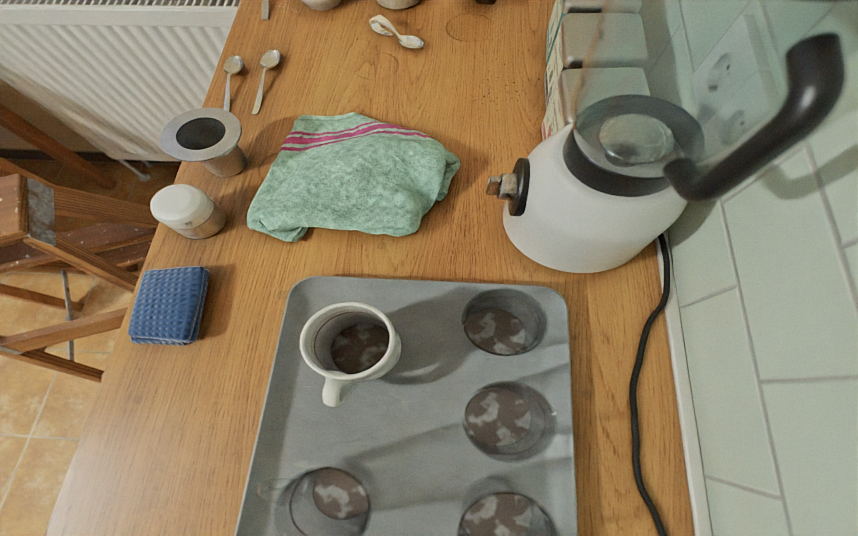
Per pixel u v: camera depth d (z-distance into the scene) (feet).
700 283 1.406
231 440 1.417
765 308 1.111
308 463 1.369
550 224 1.315
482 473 1.338
